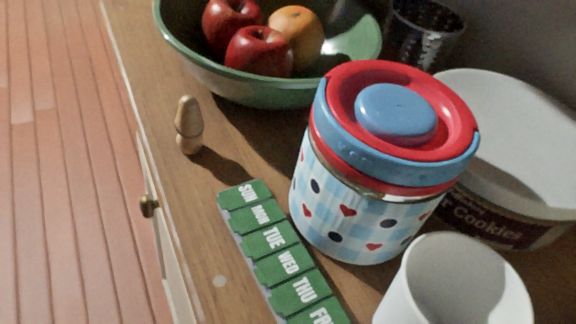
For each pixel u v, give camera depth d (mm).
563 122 398
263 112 445
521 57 474
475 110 386
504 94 416
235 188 334
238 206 322
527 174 334
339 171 265
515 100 412
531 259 367
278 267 291
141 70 459
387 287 322
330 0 513
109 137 1557
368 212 275
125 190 1385
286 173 388
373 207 270
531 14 452
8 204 1273
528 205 313
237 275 307
